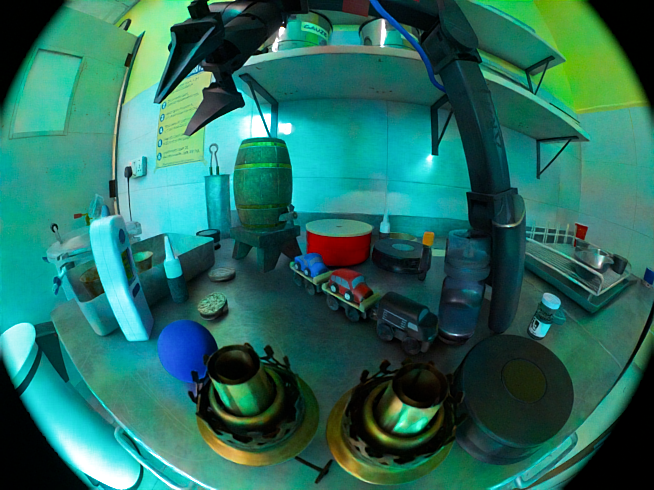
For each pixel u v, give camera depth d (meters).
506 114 0.341
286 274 0.318
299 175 0.560
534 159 0.431
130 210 0.632
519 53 0.269
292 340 0.177
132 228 0.410
